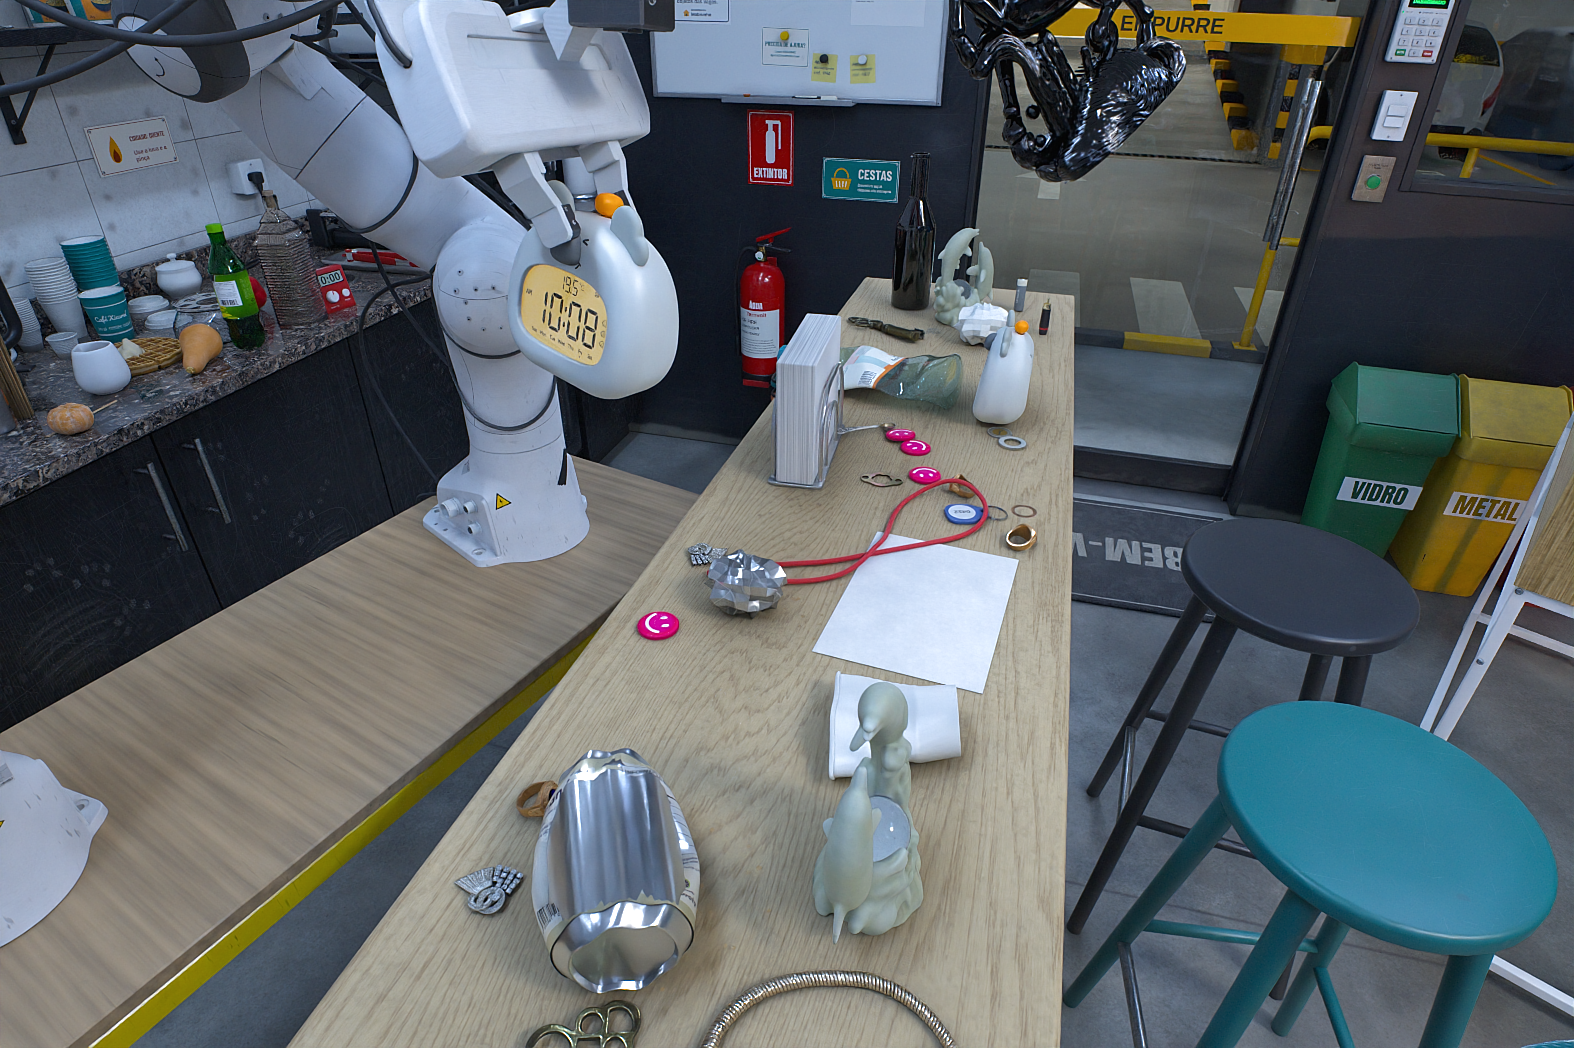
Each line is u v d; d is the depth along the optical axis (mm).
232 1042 1385
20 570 1226
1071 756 1937
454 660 895
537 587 1006
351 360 1806
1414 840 860
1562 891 1619
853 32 2427
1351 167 2255
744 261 2885
